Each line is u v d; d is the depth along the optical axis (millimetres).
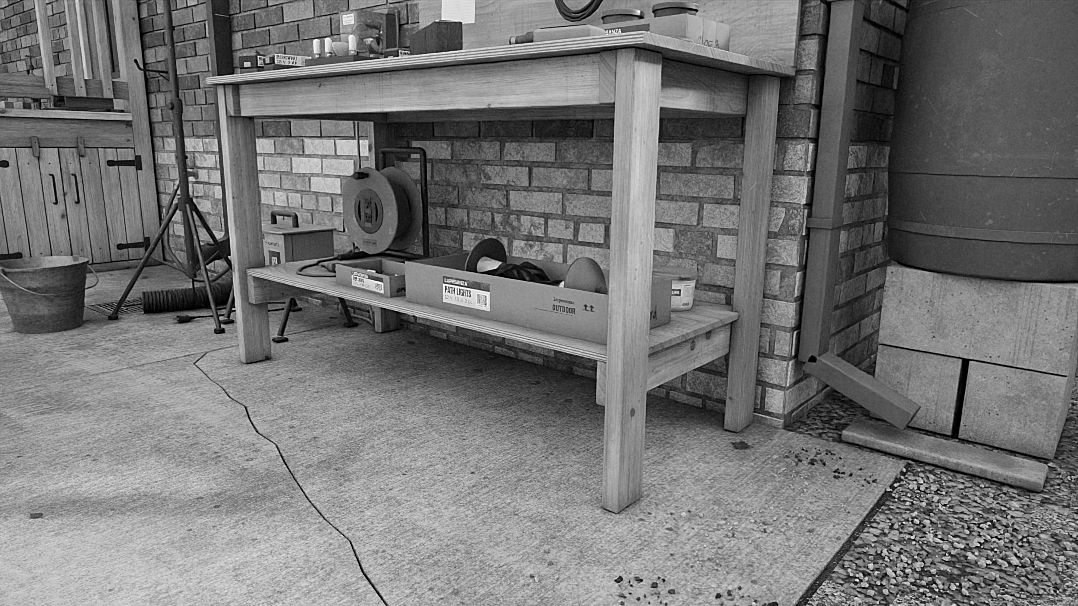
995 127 1520
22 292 2474
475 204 2344
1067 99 1457
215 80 2007
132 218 3822
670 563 1189
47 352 2313
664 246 1907
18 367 2158
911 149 1687
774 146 1647
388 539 1249
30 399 1894
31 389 1969
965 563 1206
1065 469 1568
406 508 1356
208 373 2131
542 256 2193
